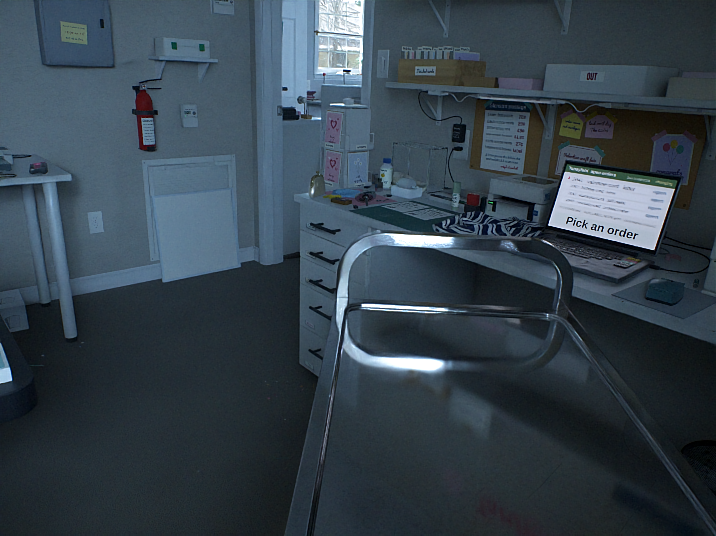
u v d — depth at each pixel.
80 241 2.934
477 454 0.662
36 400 0.829
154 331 2.617
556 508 0.583
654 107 1.436
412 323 1.003
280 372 2.308
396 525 0.553
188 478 1.694
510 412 0.748
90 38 2.615
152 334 2.588
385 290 1.923
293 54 4.460
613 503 0.593
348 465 0.634
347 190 2.075
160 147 3.066
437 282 2.096
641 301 1.165
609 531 0.556
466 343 0.936
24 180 2.147
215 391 2.154
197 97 3.121
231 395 2.132
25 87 2.588
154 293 3.051
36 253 2.727
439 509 0.575
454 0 2.093
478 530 0.551
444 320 1.021
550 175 1.914
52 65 2.633
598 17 1.703
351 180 2.342
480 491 0.603
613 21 1.672
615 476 0.634
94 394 2.102
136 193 3.052
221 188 3.373
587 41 1.742
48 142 2.711
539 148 1.927
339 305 1.047
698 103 1.346
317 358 2.167
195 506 1.588
